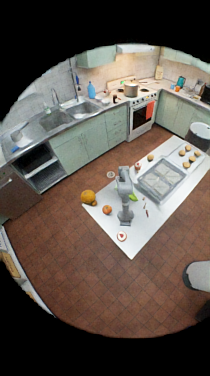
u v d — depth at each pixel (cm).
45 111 174.3
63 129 158.4
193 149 149.4
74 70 162.7
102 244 176.1
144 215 105.8
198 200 217.4
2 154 134.1
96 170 241.8
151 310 137.8
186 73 236.4
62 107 188.8
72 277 152.7
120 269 161.1
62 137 168.7
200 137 191.4
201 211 207.1
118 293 146.6
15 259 146.0
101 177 234.0
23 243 168.7
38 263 157.3
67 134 171.4
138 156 264.7
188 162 138.0
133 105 216.5
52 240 174.6
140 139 292.8
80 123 171.0
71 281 150.1
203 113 221.9
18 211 182.1
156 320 131.6
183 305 140.5
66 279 150.8
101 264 163.0
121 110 213.9
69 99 189.8
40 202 203.6
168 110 269.2
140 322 130.3
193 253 173.7
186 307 139.1
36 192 187.2
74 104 193.7
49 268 155.6
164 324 128.8
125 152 269.2
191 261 168.2
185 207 209.8
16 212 180.0
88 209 106.5
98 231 184.9
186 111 242.7
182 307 139.2
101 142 229.5
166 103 261.4
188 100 222.2
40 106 164.8
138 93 223.5
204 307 133.8
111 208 102.8
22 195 170.5
